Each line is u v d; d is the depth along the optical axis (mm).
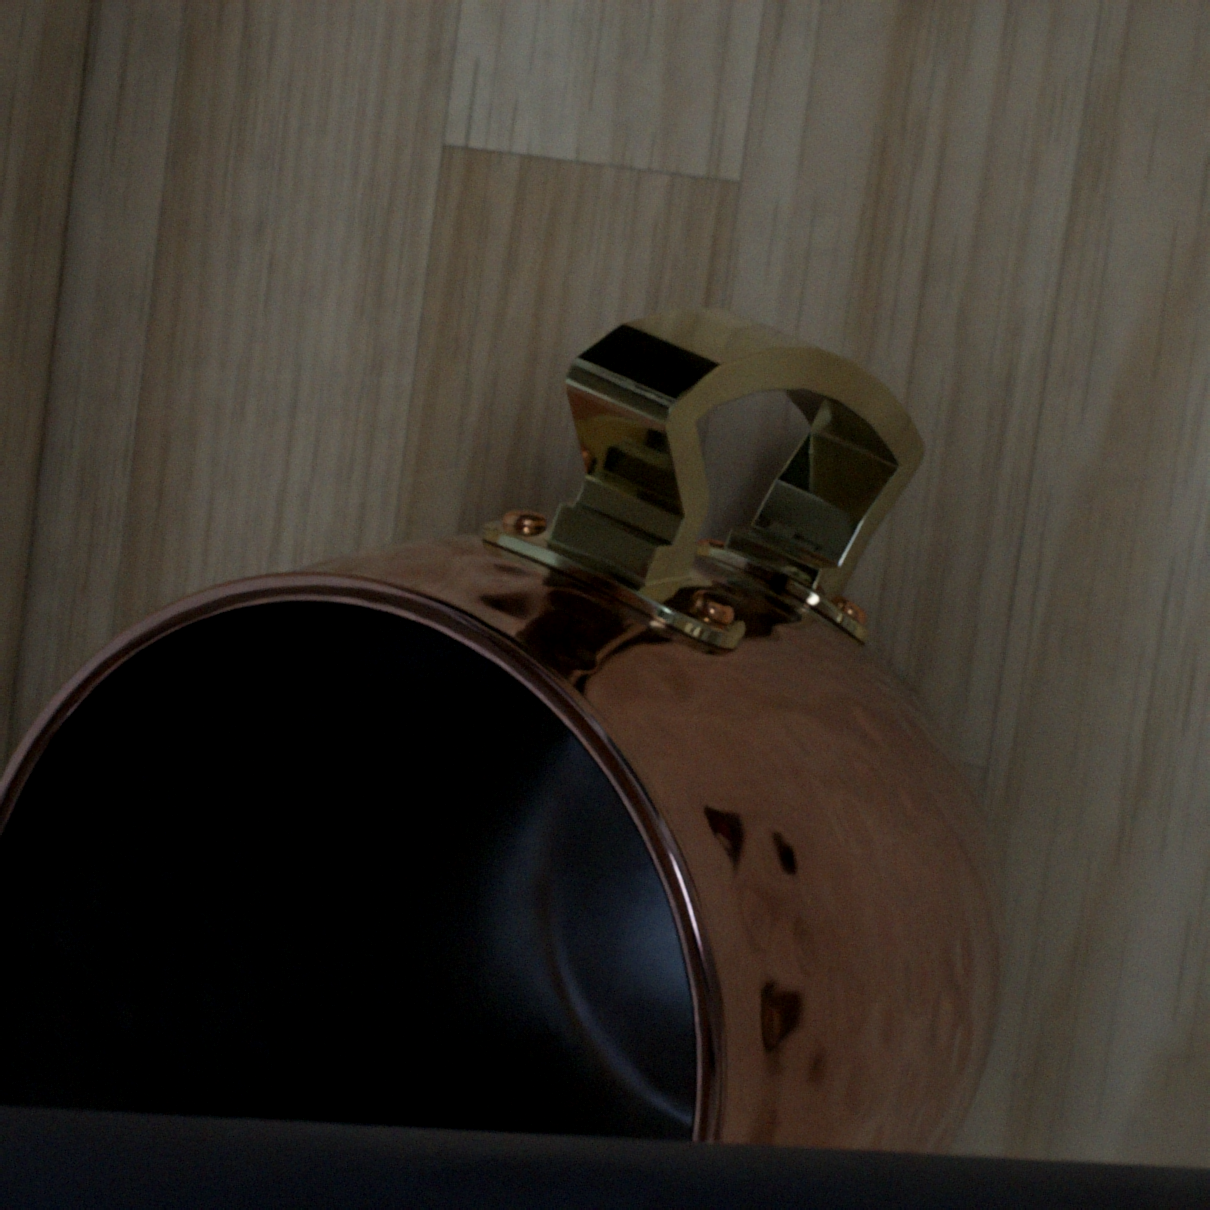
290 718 367
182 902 362
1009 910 373
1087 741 368
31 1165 88
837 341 381
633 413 306
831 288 381
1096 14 365
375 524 412
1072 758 369
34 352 429
